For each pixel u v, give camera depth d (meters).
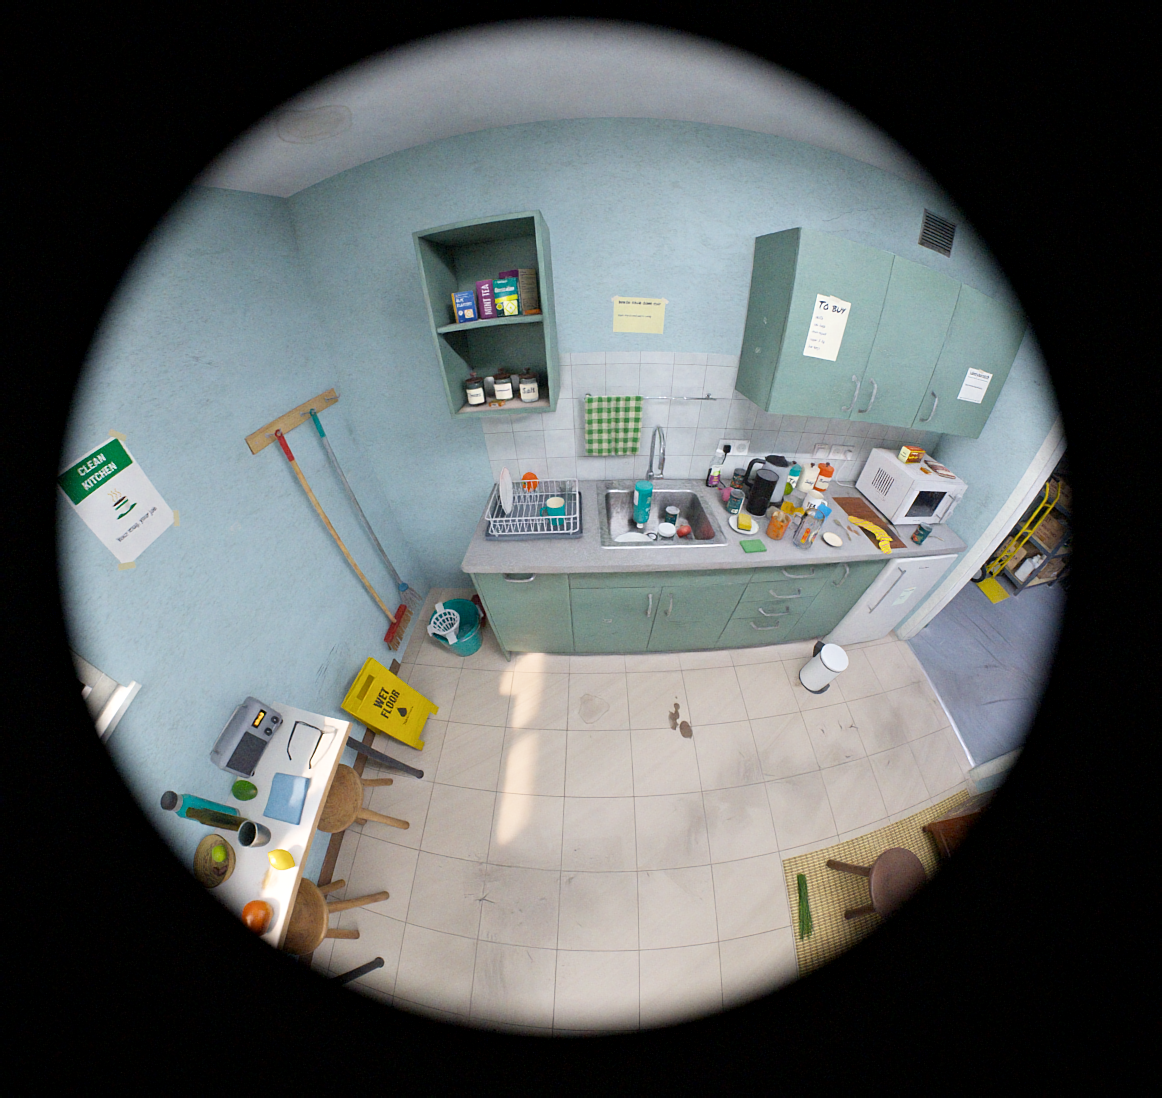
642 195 0.836
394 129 0.576
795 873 0.821
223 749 0.608
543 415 1.425
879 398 0.929
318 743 0.769
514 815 1.177
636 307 1.110
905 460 1.160
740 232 0.878
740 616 1.441
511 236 0.919
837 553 1.112
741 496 1.293
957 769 0.886
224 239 0.582
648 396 1.342
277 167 0.540
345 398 1.373
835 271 0.689
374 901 0.778
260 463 0.922
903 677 1.389
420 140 0.679
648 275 1.027
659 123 0.657
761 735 1.351
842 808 0.977
